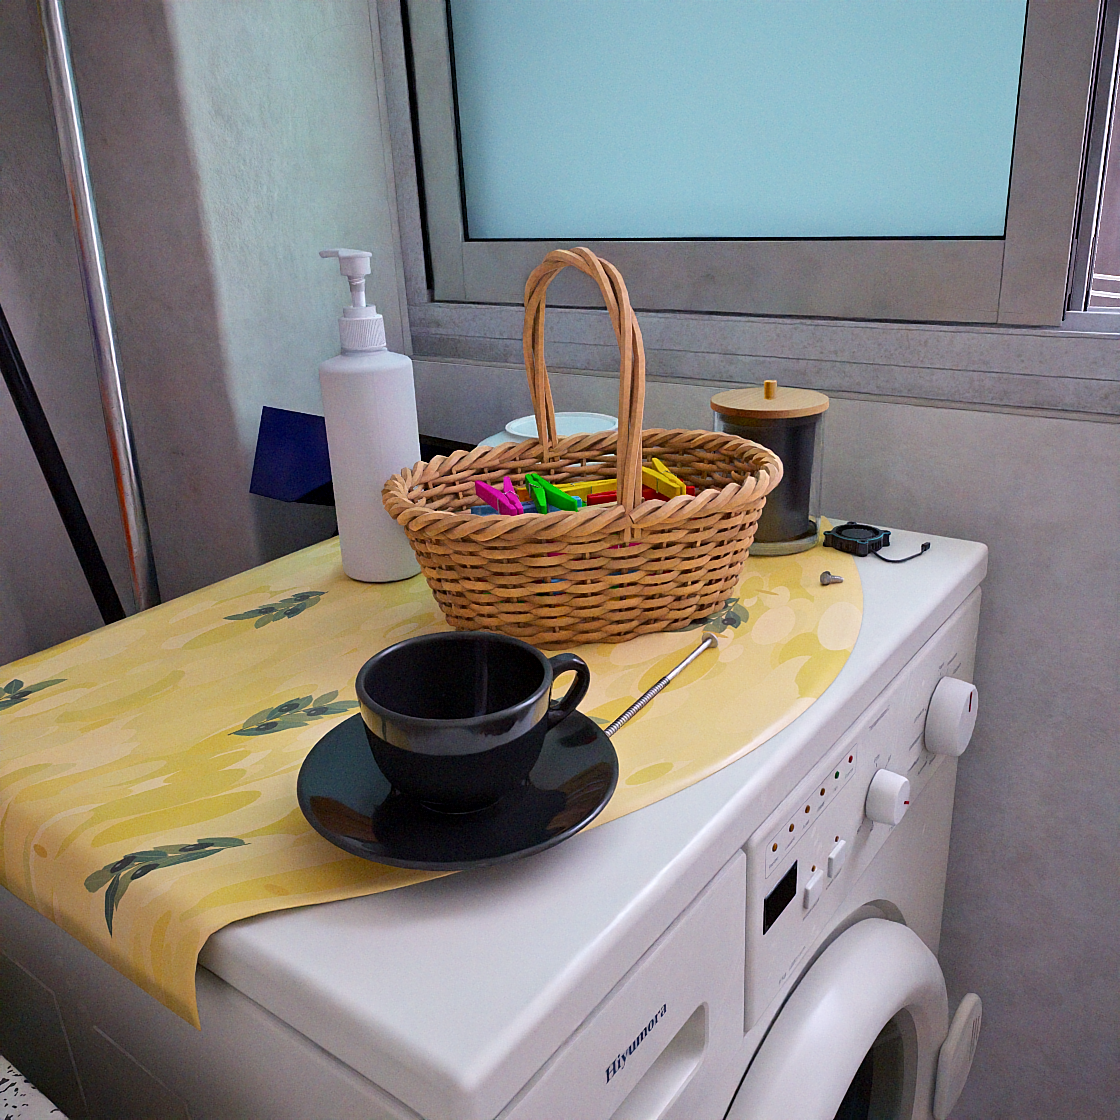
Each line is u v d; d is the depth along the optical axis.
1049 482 0.790
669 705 0.568
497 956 0.394
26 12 1.003
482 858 0.418
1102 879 0.864
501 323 1.083
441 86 1.044
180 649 0.669
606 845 0.455
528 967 0.388
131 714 0.589
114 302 1.073
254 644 0.671
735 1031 0.533
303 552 0.832
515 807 0.468
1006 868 0.915
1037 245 0.760
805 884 0.581
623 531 0.597
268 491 0.977
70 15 0.965
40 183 1.042
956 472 0.831
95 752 0.550
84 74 0.981
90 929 0.462
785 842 0.543
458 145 1.062
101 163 1.009
